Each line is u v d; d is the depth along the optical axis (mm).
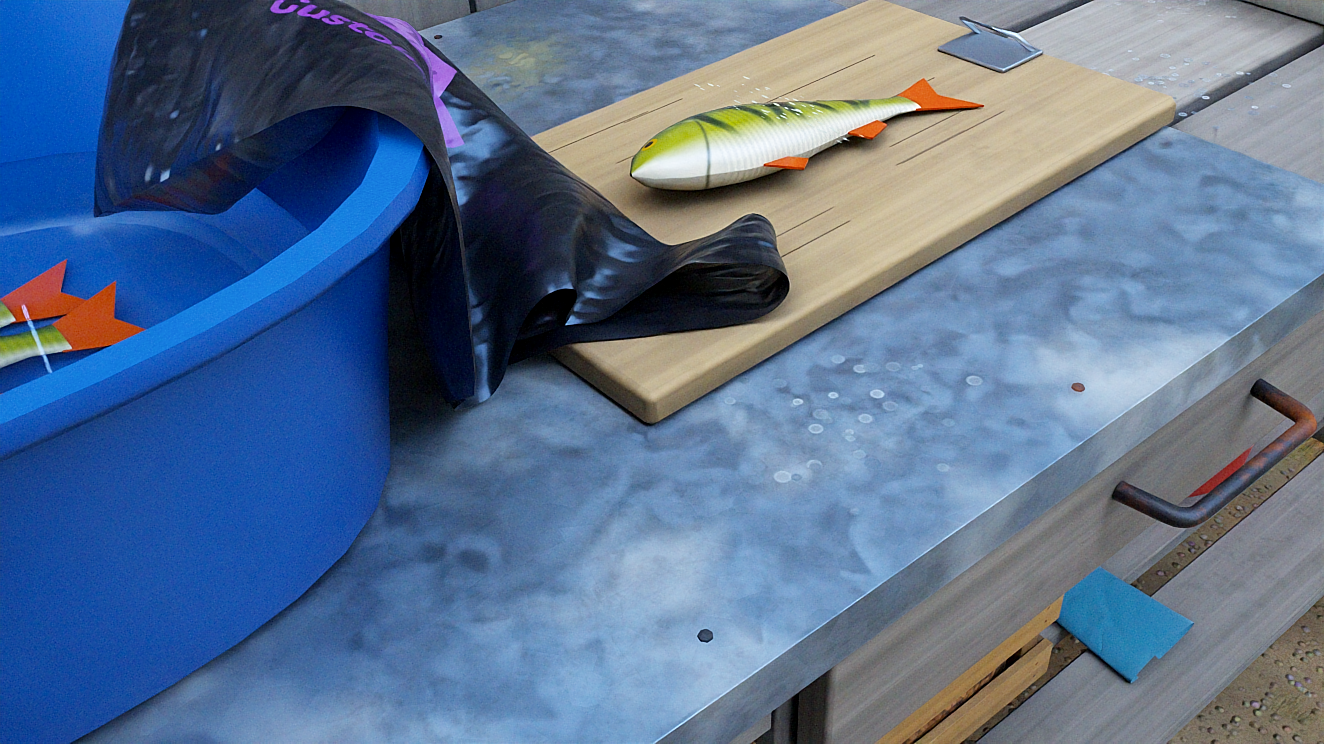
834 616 443
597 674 427
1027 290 600
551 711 415
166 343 331
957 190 643
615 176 669
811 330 573
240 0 525
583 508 492
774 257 552
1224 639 1135
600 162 682
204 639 420
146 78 524
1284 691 1438
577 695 420
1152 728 1063
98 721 406
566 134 710
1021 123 699
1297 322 610
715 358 539
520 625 446
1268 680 1451
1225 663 1114
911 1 899
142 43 533
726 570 463
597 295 573
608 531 481
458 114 608
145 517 371
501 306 555
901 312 590
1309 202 654
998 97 726
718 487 499
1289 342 661
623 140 702
